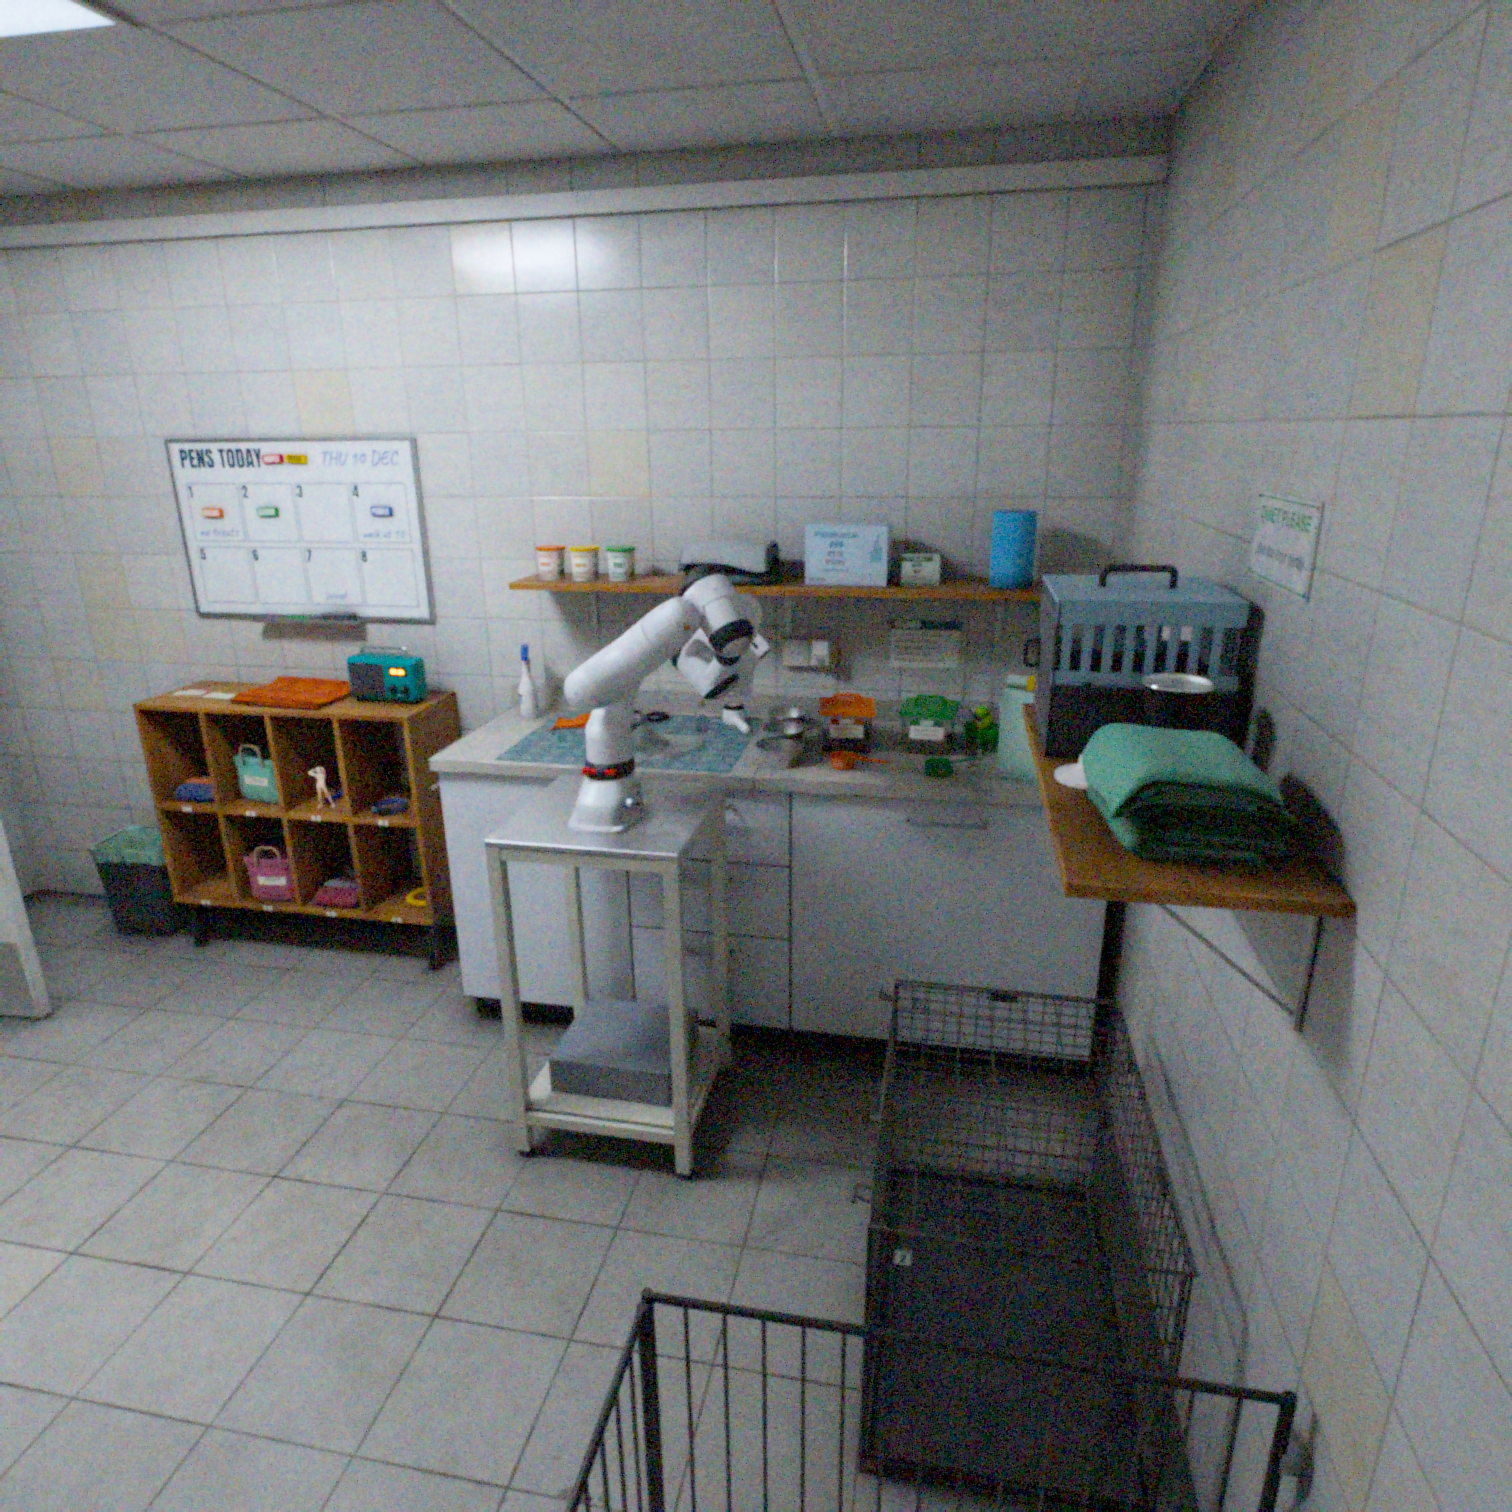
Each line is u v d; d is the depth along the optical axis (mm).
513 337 3015
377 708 3218
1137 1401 1827
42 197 3174
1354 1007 1181
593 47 2015
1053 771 1654
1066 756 1720
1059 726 1702
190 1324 2080
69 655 3702
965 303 2741
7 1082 2871
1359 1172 1145
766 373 2902
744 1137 2610
